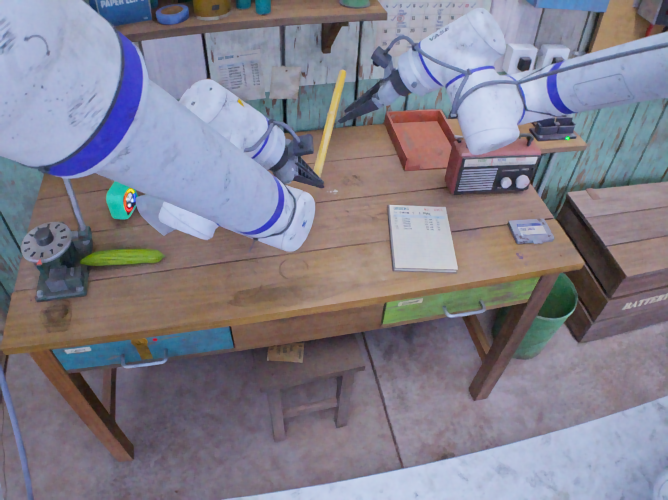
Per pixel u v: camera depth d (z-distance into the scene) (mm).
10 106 268
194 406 1706
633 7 1317
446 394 1754
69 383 1158
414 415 1700
